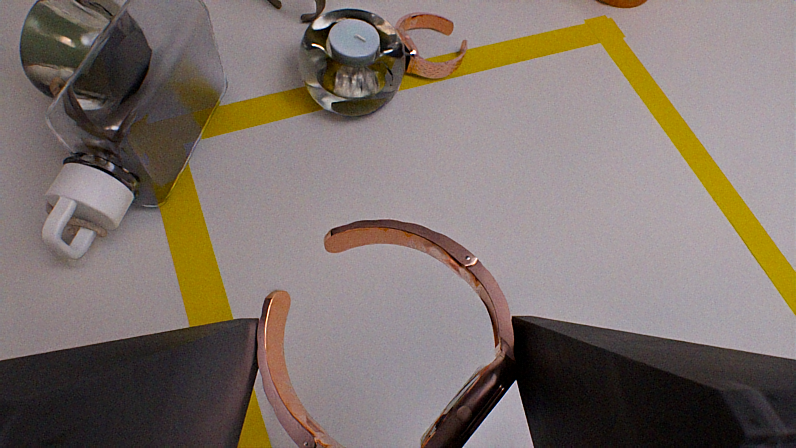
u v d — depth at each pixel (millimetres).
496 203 408
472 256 137
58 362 69
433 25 475
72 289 336
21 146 374
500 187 415
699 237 421
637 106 474
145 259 351
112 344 87
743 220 434
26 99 392
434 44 473
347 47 378
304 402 326
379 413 329
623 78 487
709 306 395
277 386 131
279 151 402
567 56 489
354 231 144
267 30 453
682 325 385
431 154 420
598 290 388
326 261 368
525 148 436
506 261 388
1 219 349
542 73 475
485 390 120
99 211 299
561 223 409
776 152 474
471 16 495
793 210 447
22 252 342
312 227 378
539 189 420
